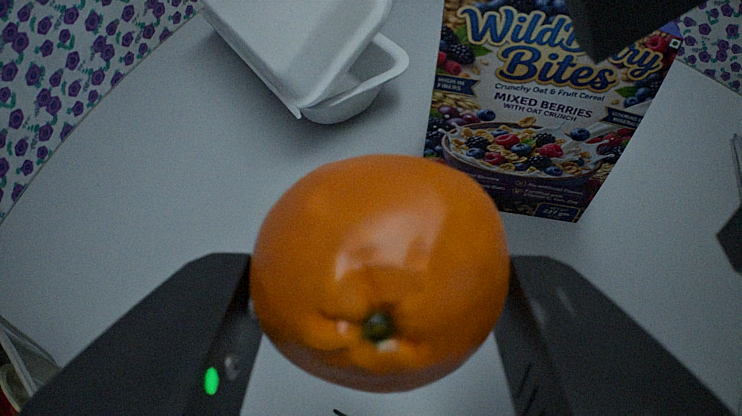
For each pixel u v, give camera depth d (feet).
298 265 0.256
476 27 0.722
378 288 0.245
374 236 0.250
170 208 1.157
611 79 0.743
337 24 1.006
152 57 1.576
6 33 0.878
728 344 0.918
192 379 0.213
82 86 1.309
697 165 1.309
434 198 0.268
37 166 1.217
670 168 1.292
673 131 1.402
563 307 0.273
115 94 1.449
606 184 1.239
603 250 1.107
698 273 1.058
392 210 0.259
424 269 0.246
